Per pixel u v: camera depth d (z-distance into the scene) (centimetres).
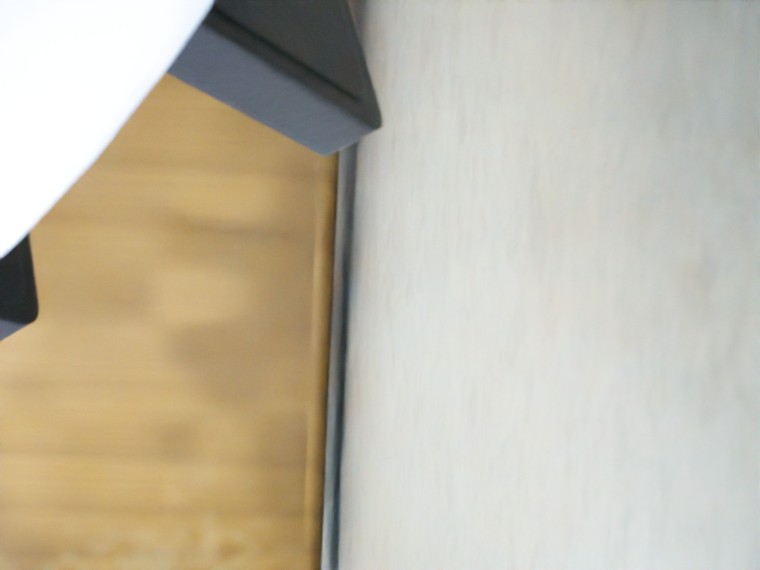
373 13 23.6
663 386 7.4
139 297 25.3
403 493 17.8
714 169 6.6
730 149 6.4
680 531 7.0
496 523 11.7
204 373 25.8
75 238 24.9
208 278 25.5
